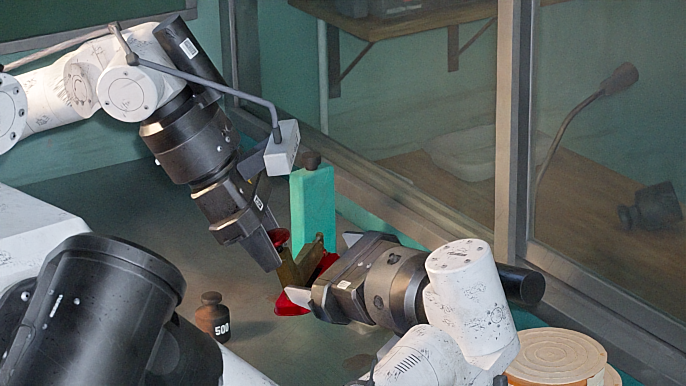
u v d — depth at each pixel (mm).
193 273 2123
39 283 1116
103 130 2509
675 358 1744
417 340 1388
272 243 1650
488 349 1456
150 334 1065
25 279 1133
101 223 2291
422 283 1494
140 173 2473
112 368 1039
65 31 2396
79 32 2407
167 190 2404
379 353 1608
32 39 2370
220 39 2568
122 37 1578
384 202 2187
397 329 1529
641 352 1762
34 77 1605
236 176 1613
